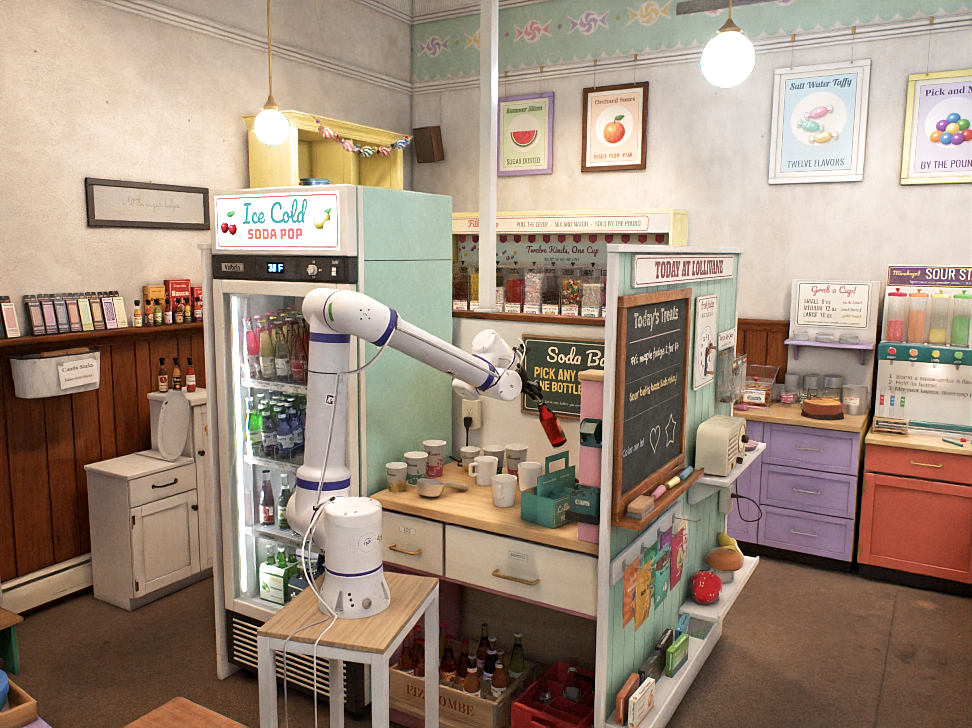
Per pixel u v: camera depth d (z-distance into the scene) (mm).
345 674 2880
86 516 4024
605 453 2217
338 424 2243
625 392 2276
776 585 4190
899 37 4409
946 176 4356
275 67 4925
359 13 5561
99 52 3922
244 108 4737
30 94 3648
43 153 3720
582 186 5494
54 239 3796
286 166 4600
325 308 2154
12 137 3593
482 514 2609
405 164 6153
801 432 4337
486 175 3147
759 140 4855
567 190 5556
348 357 2256
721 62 3732
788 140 4757
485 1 3064
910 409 4374
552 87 5529
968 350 4101
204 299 3021
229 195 2909
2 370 3612
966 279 4240
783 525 4447
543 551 2460
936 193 4400
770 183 4829
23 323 3699
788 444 4384
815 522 4356
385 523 2786
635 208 5313
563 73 5462
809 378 4687
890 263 4557
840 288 4637
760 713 3024
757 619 3800
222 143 4616
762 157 4857
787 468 4397
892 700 3119
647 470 2505
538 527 2491
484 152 3140
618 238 5326
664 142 5162
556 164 5578
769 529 4491
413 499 2761
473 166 5933
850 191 4624
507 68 5695
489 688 2886
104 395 4059
